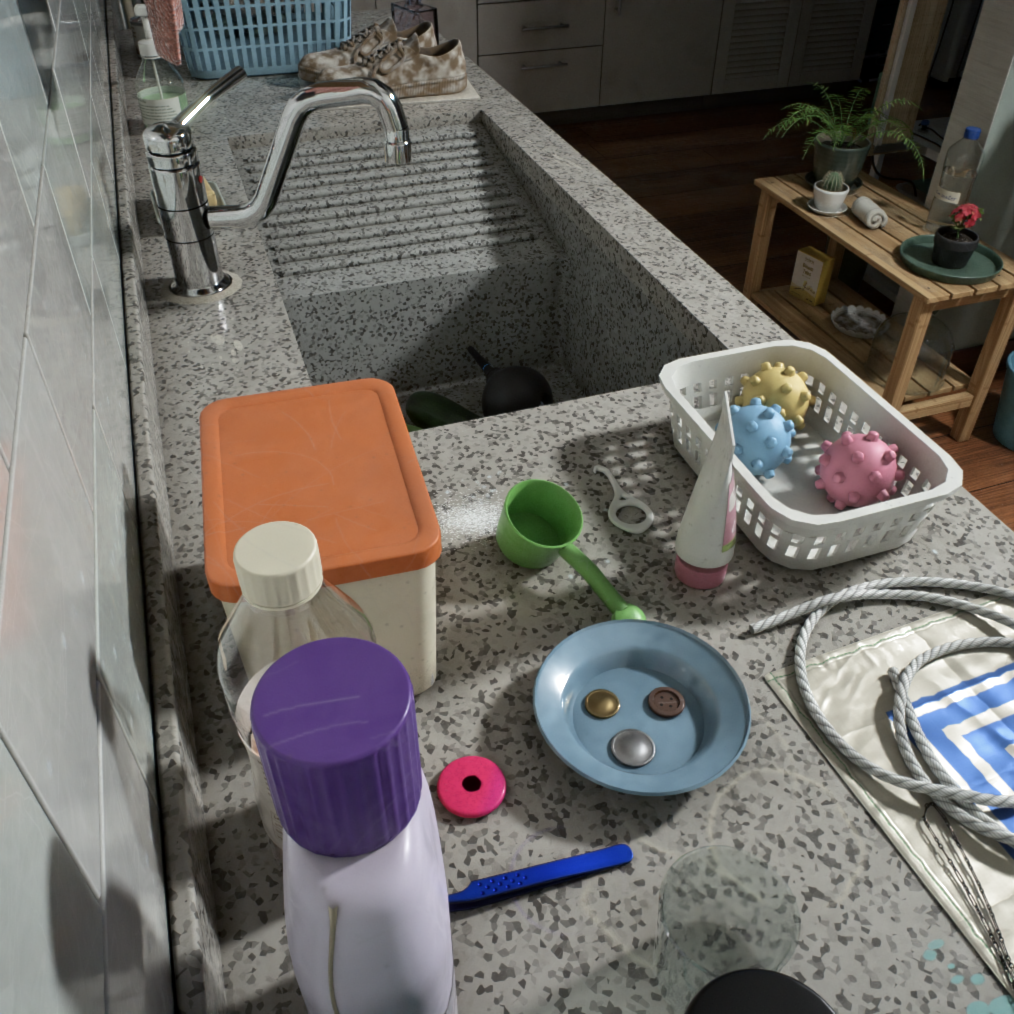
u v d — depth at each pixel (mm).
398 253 1170
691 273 984
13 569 277
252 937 443
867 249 2073
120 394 639
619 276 1060
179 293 932
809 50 4174
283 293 1113
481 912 454
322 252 1162
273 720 245
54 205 522
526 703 551
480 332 1220
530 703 551
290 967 433
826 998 423
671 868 472
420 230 1215
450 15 3564
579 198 1138
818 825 491
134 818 369
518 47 3727
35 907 227
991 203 2176
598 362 1167
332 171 1288
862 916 453
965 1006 420
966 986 427
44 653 291
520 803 500
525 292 1208
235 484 512
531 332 1247
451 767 510
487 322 1215
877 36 4474
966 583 621
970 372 2516
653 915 453
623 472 722
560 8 3687
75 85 793
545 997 423
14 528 288
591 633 566
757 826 490
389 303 1151
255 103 1419
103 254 729
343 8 1493
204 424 552
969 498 700
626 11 3782
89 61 1013
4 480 288
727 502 567
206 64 1491
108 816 325
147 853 378
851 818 494
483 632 594
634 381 1078
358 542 477
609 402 796
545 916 452
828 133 2183
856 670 570
